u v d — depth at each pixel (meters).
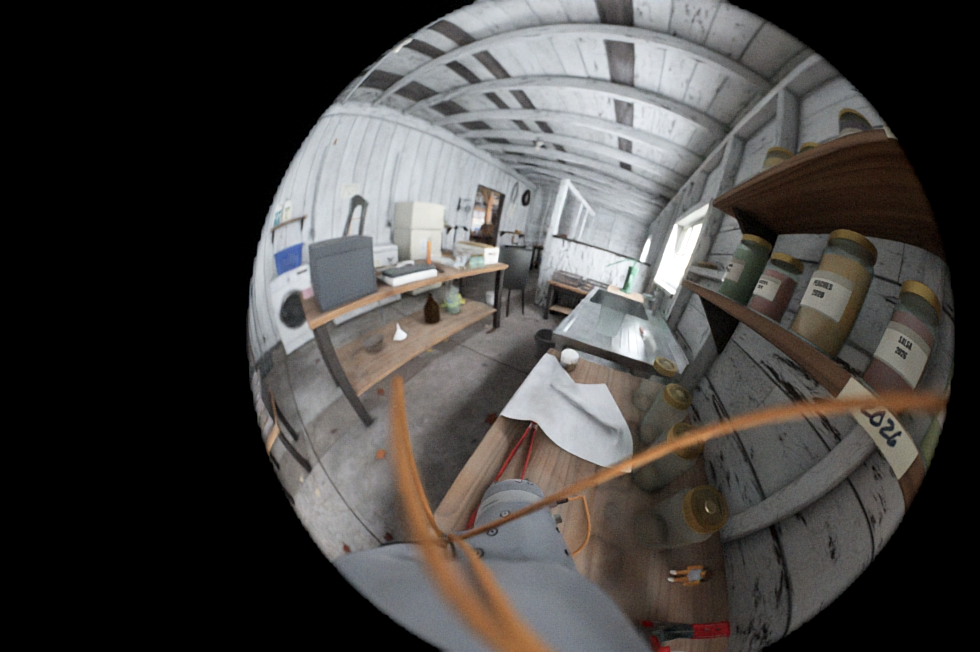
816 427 0.220
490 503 0.106
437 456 0.752
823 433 0.198
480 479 0.251
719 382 0.640
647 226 5.258
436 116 1.024
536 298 3.188
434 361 1.359
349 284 0.428
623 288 2.003
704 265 0.924
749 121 0.469
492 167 2.999
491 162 2.847
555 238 2.667
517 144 2.252
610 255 2.685
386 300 1.632
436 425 0.912
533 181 4.468
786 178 0.164
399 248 1.775
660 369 0.506
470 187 2.776
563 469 0.332
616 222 5.340
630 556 0.196
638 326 1.167
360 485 0.311
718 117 0.691
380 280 0.727
